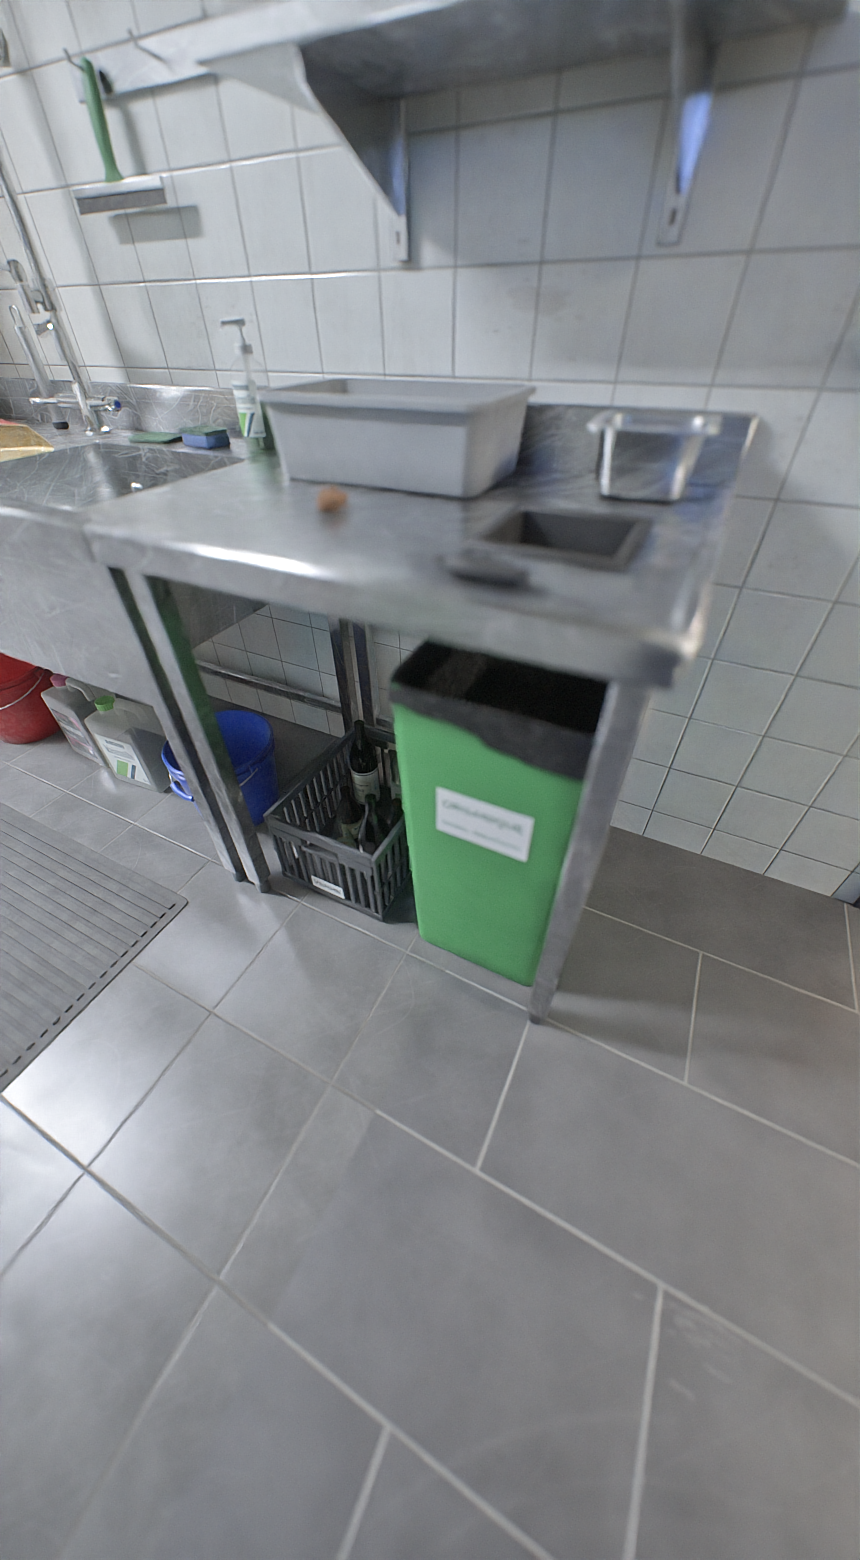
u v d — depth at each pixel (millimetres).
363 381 992
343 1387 703
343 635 1408
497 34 590
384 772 1508
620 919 1236
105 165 981
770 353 767
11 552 884
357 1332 741
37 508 816
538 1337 735
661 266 764
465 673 1018
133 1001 1104
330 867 1189
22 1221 837
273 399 838
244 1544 615
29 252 1108
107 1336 742
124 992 1119
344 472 879
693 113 639
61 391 1394
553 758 674
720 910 1250
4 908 1272
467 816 835
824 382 760
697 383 823
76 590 864
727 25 580
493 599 508
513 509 756
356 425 816
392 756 1451
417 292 919
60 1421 685
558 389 910
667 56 652
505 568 559
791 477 840
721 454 845
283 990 1117
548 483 889
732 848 1322
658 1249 802
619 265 783
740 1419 679
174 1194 860
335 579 570
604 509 770
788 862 1272
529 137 747
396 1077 987
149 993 1116
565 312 844
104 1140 918
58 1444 671
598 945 1186
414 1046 1028
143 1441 672
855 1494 635
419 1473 651
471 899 991
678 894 1286
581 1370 712
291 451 898
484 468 813
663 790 1312
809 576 908
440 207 836
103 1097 969
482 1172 877
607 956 1166
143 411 1312
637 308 803
